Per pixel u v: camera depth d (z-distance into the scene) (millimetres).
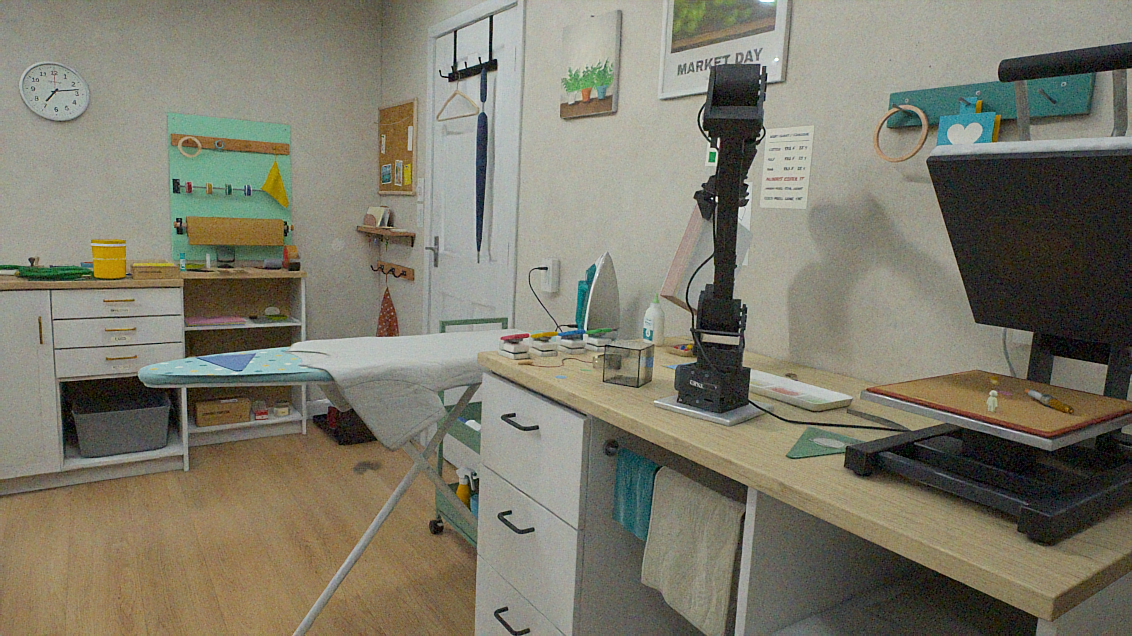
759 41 1733
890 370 1495
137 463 3074
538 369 1490
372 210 3934
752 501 1005
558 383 1379
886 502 868
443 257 3358
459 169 3182
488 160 2951
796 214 1676
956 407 856
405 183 3673
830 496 878
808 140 1637
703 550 1136
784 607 1076
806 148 1643
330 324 3979
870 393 928
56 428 2841
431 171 3418
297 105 3709
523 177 2710
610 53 2198
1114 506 861
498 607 1632
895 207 1470
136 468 3075
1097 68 849
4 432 2748
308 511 2812
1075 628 717
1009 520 832
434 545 2584
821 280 1626
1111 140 784
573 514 1355
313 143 3782
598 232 2328
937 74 1386
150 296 2955
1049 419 823
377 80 3920
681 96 1978
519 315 2781
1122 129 866
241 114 3568
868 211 1521
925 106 1390
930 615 1129
